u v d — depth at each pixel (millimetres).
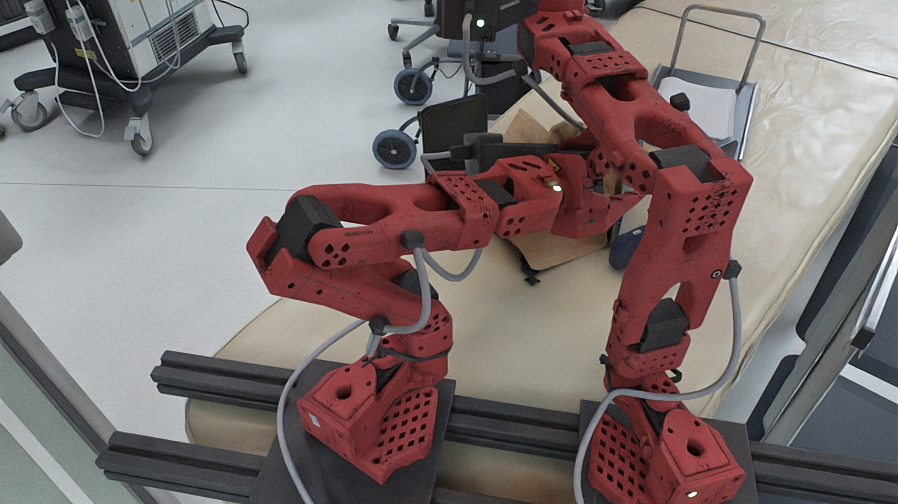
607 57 456
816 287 1853
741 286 688
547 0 512
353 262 370
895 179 2211
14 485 935
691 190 351
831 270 1899
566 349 627
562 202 480
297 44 2970
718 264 404
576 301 672
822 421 1523
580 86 443
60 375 999
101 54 2272
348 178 2229
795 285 731
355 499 479
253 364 575
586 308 665
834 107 954
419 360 475
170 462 507
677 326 441
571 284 689
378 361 481
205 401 583
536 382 599
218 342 1707
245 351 624
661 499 447
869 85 1001
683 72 1021
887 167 2269
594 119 431
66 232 2024
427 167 530
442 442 514
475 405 545
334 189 395
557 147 506
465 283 691
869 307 806
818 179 825
